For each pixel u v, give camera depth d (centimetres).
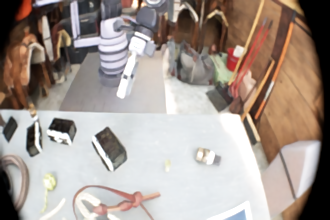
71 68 250.2
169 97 210.4
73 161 38.9
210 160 39.9
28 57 119.0
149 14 31.6
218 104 208.2
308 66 81.1
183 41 223.9
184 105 202.3
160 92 81.1
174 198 35.3
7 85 120.5
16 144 37.6
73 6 61.6
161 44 229.4
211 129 50.1
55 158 38.4
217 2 215.3
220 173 39.9
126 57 80.2
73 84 82.5
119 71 79.9
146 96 78.5
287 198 66.3
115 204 33.1
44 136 42.6
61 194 31.8
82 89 79.8
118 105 73.3
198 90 224.6
